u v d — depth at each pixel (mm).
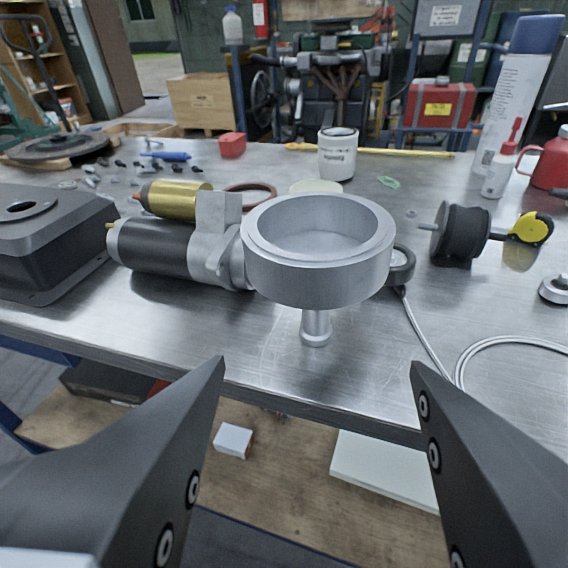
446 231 396
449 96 1659
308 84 1998
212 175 707
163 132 2733
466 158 718
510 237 459
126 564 51
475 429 68
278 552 869
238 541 891
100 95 4832
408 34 3361
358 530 736
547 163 560
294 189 585
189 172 728
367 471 799
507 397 275
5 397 1277
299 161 751
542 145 3276
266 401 304
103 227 475
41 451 1053
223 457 873
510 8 3032
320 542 722
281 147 839
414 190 602
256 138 2343
